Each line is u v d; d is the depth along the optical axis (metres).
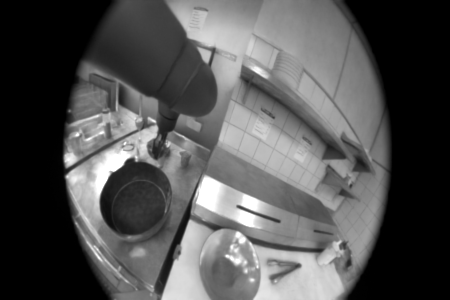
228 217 0.423
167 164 0.647
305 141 0.824
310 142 0.820
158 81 0.087
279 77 0.525
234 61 0.692
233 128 0.871
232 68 0.715
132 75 0.066
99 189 0.274
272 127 0.831
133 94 0.834
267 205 0.473
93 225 0.179
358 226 0.645
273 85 0.486
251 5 0.528
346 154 0.516
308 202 0.658
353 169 0.828
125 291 0.391
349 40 0.427
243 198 0.460
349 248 0.598
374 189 0.557
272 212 0.467
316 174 0.922
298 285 0.320
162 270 0.268
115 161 0.425
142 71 0.069
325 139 0.720
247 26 0.594
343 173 0.875
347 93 0.605
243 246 0.380
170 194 0.429
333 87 0.627
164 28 0.062
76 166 0.233
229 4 0.541
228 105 0.814
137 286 0.486
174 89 0.109
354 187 0.868
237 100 0.795
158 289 0.254
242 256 0.367
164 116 0.277
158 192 0.465
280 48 0.619
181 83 0.110
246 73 0.561
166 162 0.655
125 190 0.362
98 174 0.308
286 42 0.596
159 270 0.242
